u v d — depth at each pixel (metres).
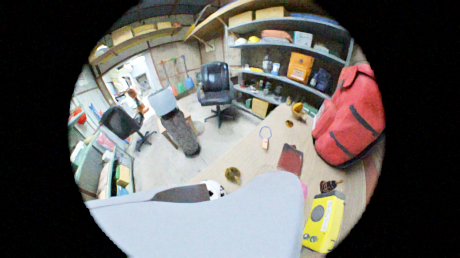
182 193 0.054
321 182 0.164
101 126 0.625
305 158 0.249
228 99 1.209
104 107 0.759
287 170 0.213
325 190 0.132
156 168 1.019
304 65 0.567
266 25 0.533
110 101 0.947
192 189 0.064
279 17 0.292
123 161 0.808
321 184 0.158
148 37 0.730
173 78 2.155
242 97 2.167
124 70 2.000
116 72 1.269
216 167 0.269
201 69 1.210
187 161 1.117
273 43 0.606
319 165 0.213
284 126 0.378
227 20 0.786
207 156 1.165
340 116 0.124
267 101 1.352
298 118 0.402
